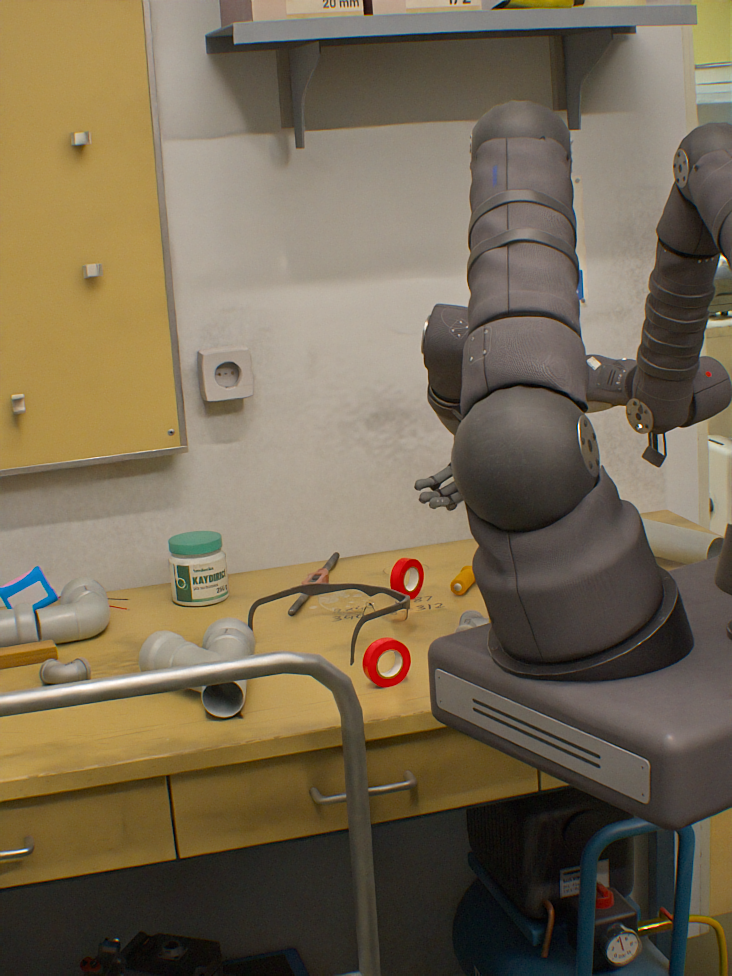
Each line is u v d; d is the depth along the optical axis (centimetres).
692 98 234.6
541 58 226.4
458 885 251.5
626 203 235.0
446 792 175.9
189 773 166.6
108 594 222.4
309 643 195.7
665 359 181.5
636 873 261.0
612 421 241.8
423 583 217.4
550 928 211.2
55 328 210.1
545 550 118.8
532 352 120.5
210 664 157.4
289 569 228.8
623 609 120.2
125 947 214.4
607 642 120.5
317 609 209.2
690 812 110.4
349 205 222.9
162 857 167.8
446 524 237.5
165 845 167.6
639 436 243.7
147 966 210.7
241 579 225.5
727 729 111.3
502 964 219.7
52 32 201.6
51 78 202.9
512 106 138.9
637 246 236.9
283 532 230.4
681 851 196.2
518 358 120.4
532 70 226.4
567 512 119.0
